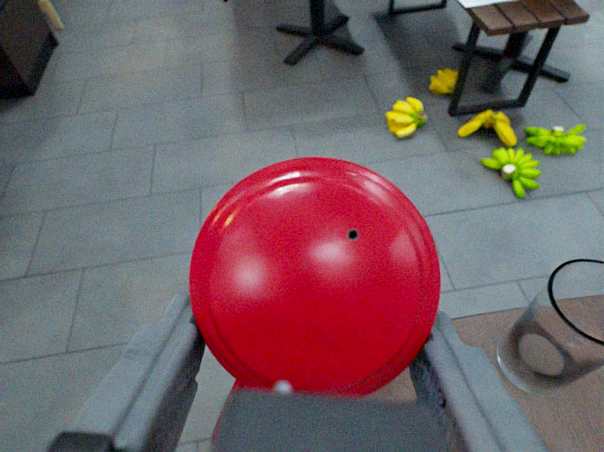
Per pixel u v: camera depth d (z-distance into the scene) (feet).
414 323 0.436
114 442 0.290
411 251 0.430
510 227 4.703
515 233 4.648
